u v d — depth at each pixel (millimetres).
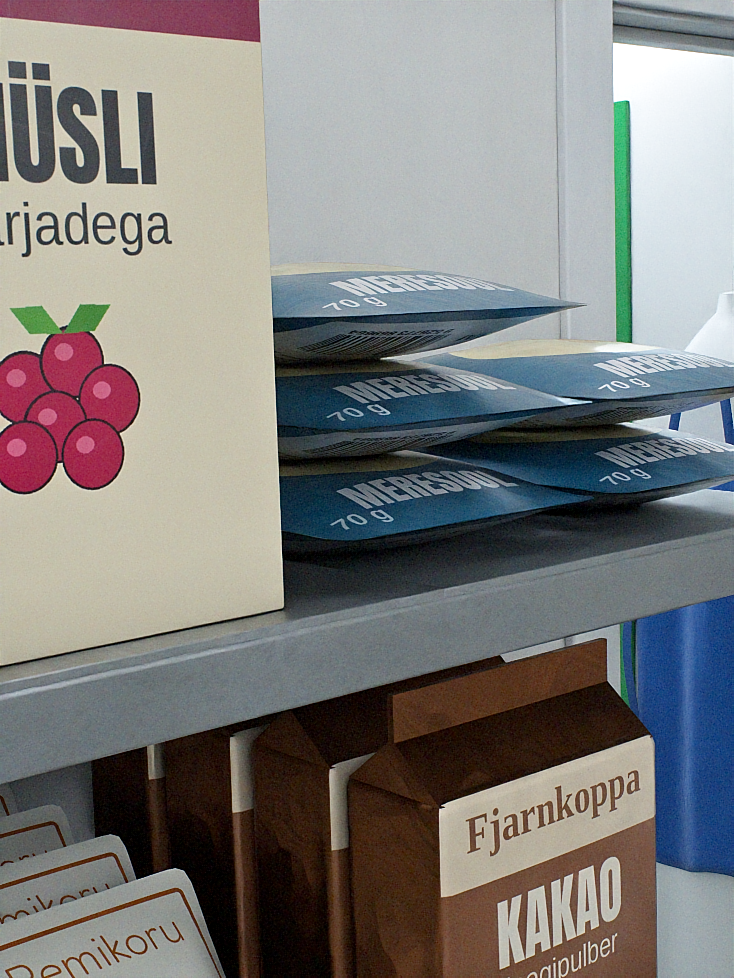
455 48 1220
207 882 842
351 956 770
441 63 1211
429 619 644
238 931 828
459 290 700
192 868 852
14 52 523
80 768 1045
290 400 681
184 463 582
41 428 541
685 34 1471
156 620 579
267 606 613
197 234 578
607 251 1340
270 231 1115
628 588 729
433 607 645
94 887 803
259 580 609
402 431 671
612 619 723
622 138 2578
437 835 695
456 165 1230
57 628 551
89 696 539
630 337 2620
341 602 630
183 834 856
